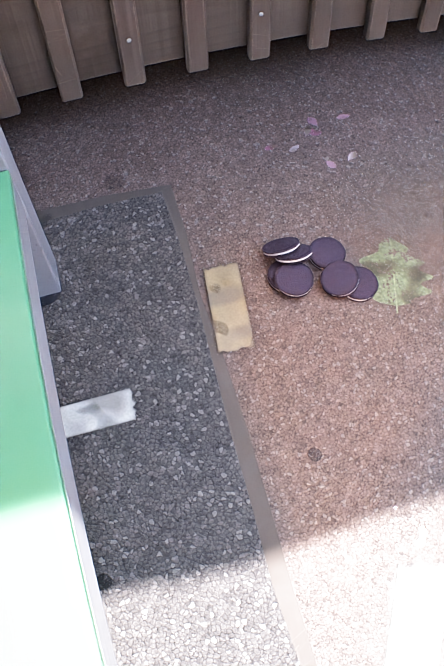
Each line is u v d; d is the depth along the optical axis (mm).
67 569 425
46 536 435
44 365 517
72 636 406
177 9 758
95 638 406
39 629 408
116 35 753
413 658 598
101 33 760
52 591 419
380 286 782
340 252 795
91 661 398
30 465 458
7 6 689
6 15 699
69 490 475
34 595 418
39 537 435
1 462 459
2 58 740
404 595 626
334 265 778
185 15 751
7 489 451
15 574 424
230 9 777
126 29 746
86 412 724
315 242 802
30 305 524
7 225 551
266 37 811
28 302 518
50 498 447
